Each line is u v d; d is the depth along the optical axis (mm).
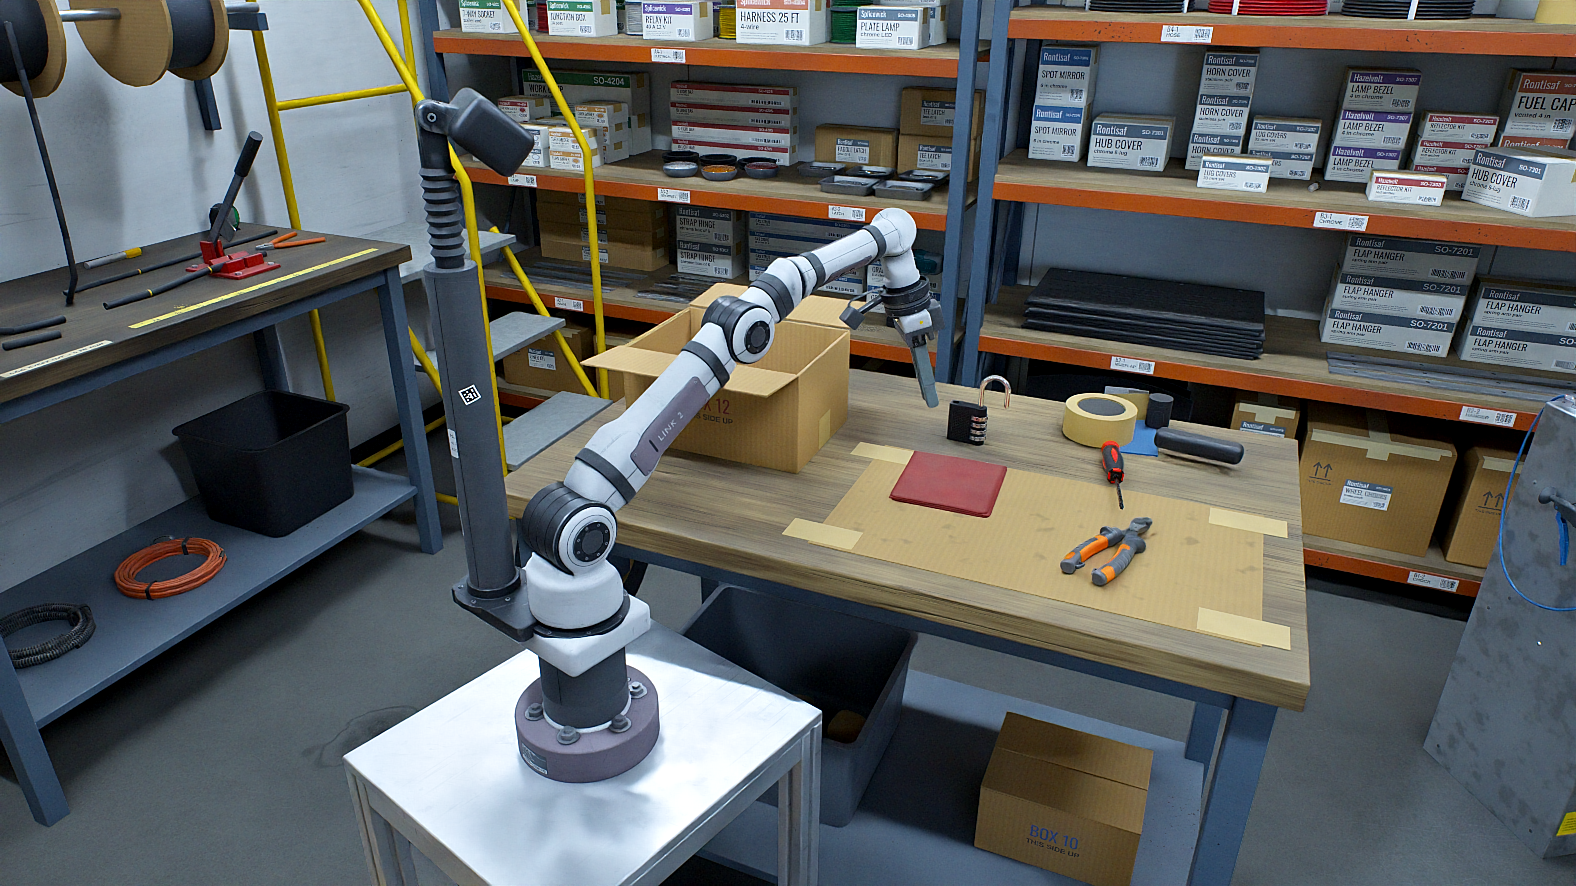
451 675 2451
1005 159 2902
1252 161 2504
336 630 2612
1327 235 2877
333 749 2221
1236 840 1252
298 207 2987
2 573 2402
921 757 1899
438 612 2686
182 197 2649
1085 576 1290
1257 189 2511
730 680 1332
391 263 2549
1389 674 2474
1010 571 1300
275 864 1940
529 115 3412
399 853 1262
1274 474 1551
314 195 3031
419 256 2974
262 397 2797
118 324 2028
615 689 1177
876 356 3034
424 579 2827
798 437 1520
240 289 2243
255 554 2528
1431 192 2377
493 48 3147
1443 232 2331
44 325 2002
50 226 2363
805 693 2056
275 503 2551
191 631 2261
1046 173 2717
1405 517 2655
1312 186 2513
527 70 3537
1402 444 2602
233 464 2521
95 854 1959
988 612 1231
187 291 2228
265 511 2557
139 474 2676
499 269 3649
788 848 1364
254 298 2200
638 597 2754
